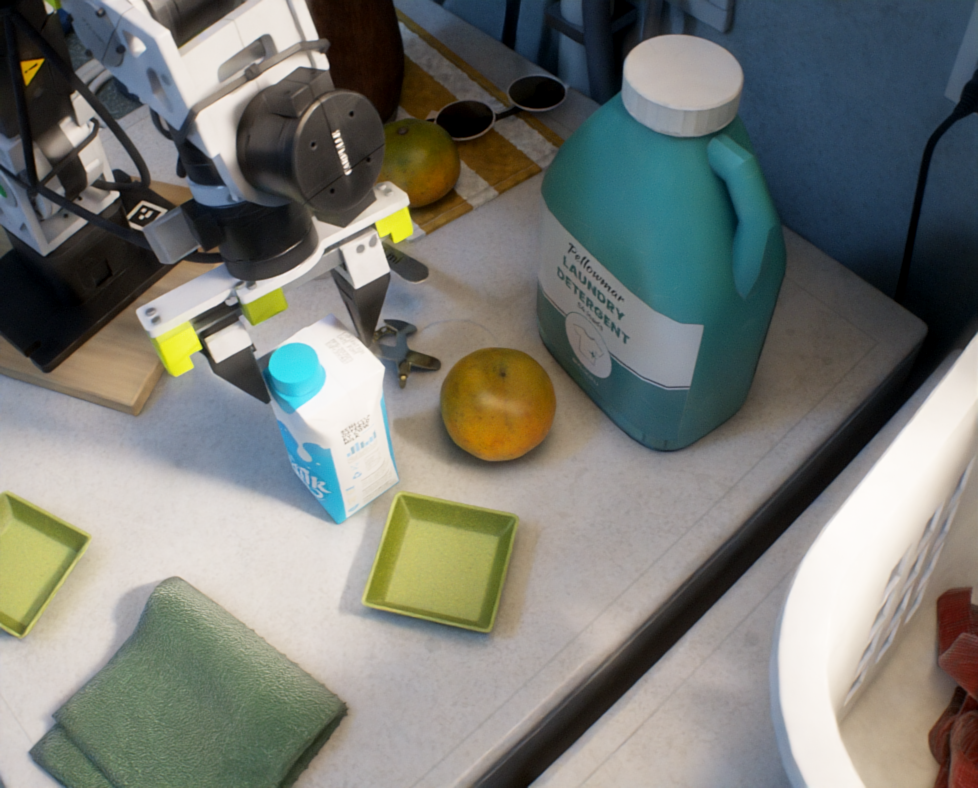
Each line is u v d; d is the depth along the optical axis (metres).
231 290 0.567
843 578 0.404
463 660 0.670
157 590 0.661
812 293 0.839
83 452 0.765
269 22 0.480
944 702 0.638
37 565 0.705
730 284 0.627
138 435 0.773
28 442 0.771
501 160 0.927
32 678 0.663
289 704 0.628
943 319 0.942
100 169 0.752
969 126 0.798
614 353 0.711
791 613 0.397
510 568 0.707
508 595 0.695
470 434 0.713
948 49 0.771
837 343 0.810
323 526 0.727
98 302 0.816
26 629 0.662
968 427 0.466
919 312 0.961
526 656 0.670
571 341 0.758
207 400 0.790
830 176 0.949
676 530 0.720
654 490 0.739
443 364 0.805
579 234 0.672
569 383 0.793
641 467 0.750
